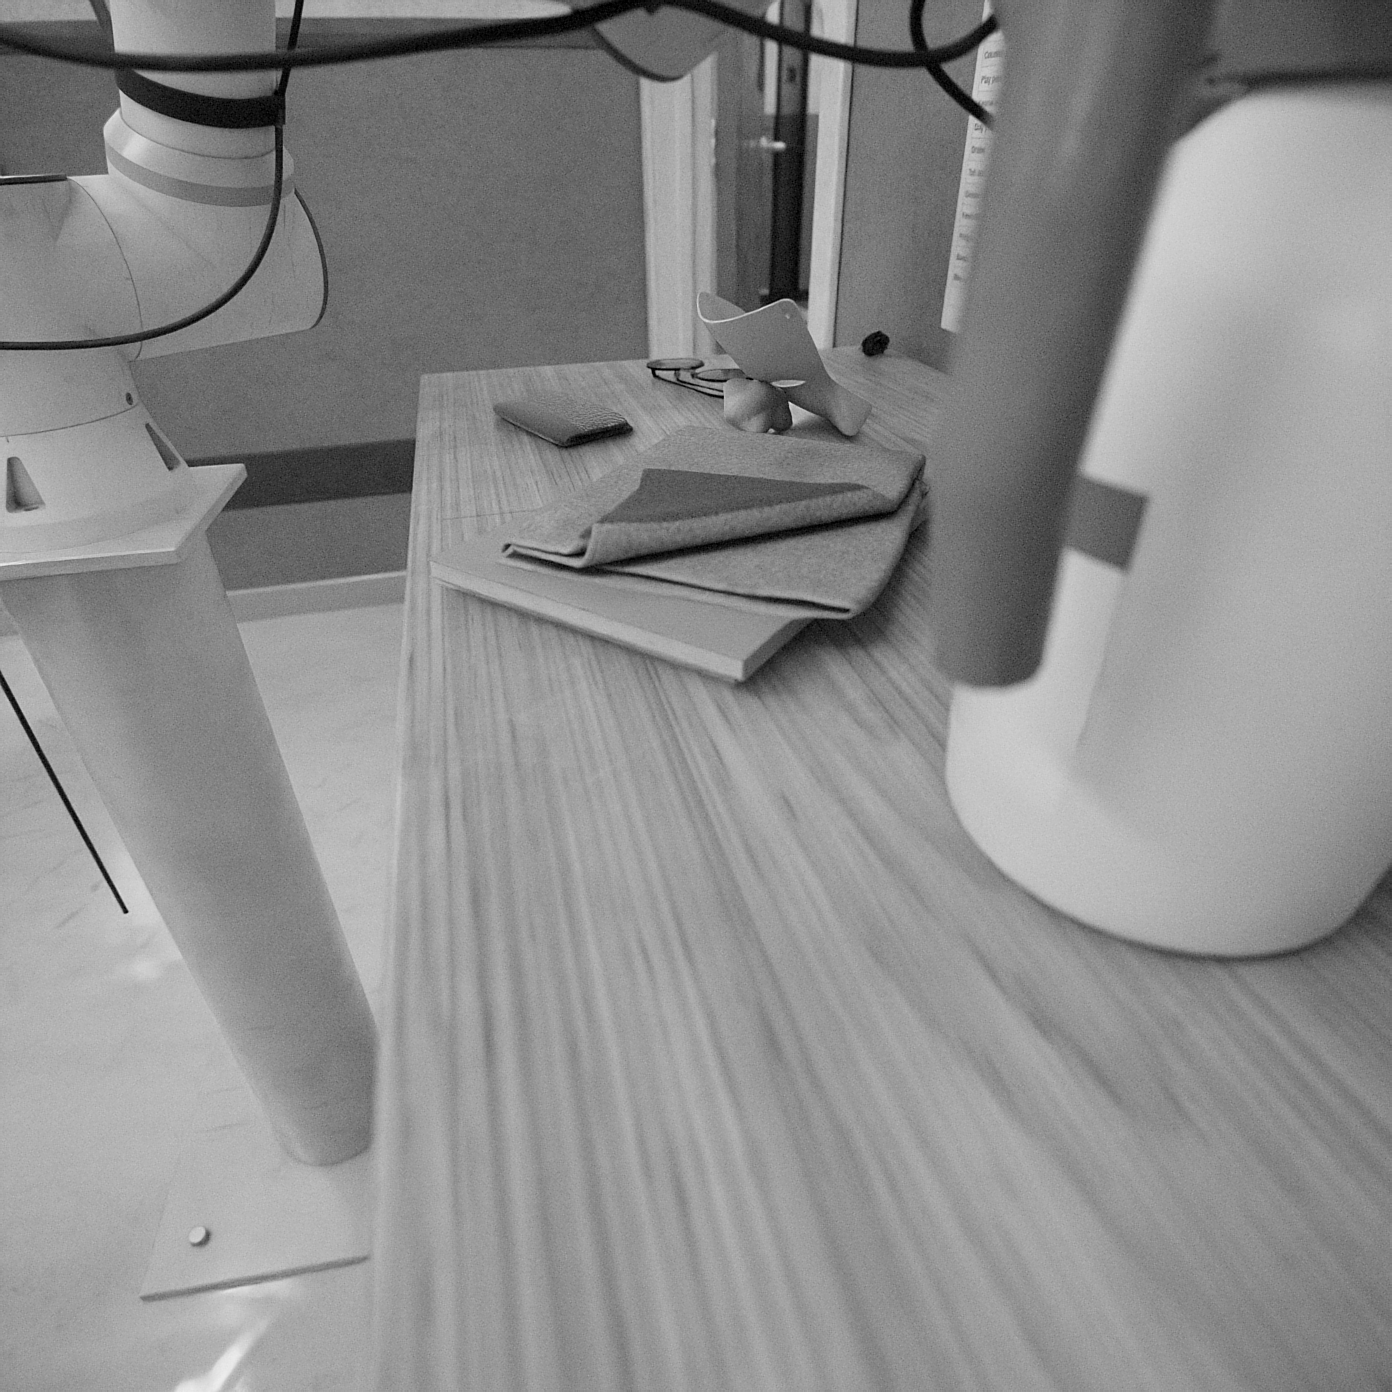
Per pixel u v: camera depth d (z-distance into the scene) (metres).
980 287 0.125
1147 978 0.213
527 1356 0.146
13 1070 1.076
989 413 0.130
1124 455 0.168
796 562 0.369
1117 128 0.107
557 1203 0.169
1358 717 0.169
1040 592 0.147
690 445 0.491
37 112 1.507
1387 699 0.166
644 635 0.335
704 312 0.581
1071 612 0.190
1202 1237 0.161
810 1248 0.161
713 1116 0.184
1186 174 0.163
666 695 0.325
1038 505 0.135
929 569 0.418
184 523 0.581
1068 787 0.207
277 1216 0.917
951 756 0.258
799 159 5.691
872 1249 0.161
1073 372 0.124
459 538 0.456
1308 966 0.215
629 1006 0.208
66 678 0.601
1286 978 0.212
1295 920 0.203
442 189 1.740
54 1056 1.094
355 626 2.086
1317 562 0.154
